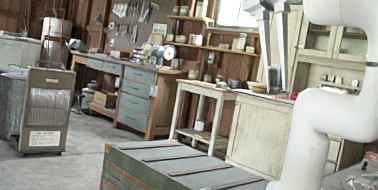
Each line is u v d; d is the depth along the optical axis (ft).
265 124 10.081
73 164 9.688
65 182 8.351
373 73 1.797
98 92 16.302
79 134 12.958
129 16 17.704
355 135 1.924
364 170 4.209
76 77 17.800
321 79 10.815
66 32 20.182
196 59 15.035
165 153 6.311
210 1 14.292
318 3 2.002
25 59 18.265
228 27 13.445
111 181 6.104
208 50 14.188
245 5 1.534
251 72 13.058
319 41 11.065
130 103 14.319
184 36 14.524
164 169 5.404
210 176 5.447
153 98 13.389
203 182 5.116
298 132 2.151
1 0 19.141
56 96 9.835
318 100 2.084
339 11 1.920
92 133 13.450
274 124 9.885
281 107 9.743
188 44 14.092
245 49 13.193
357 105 1.893
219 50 13.222
